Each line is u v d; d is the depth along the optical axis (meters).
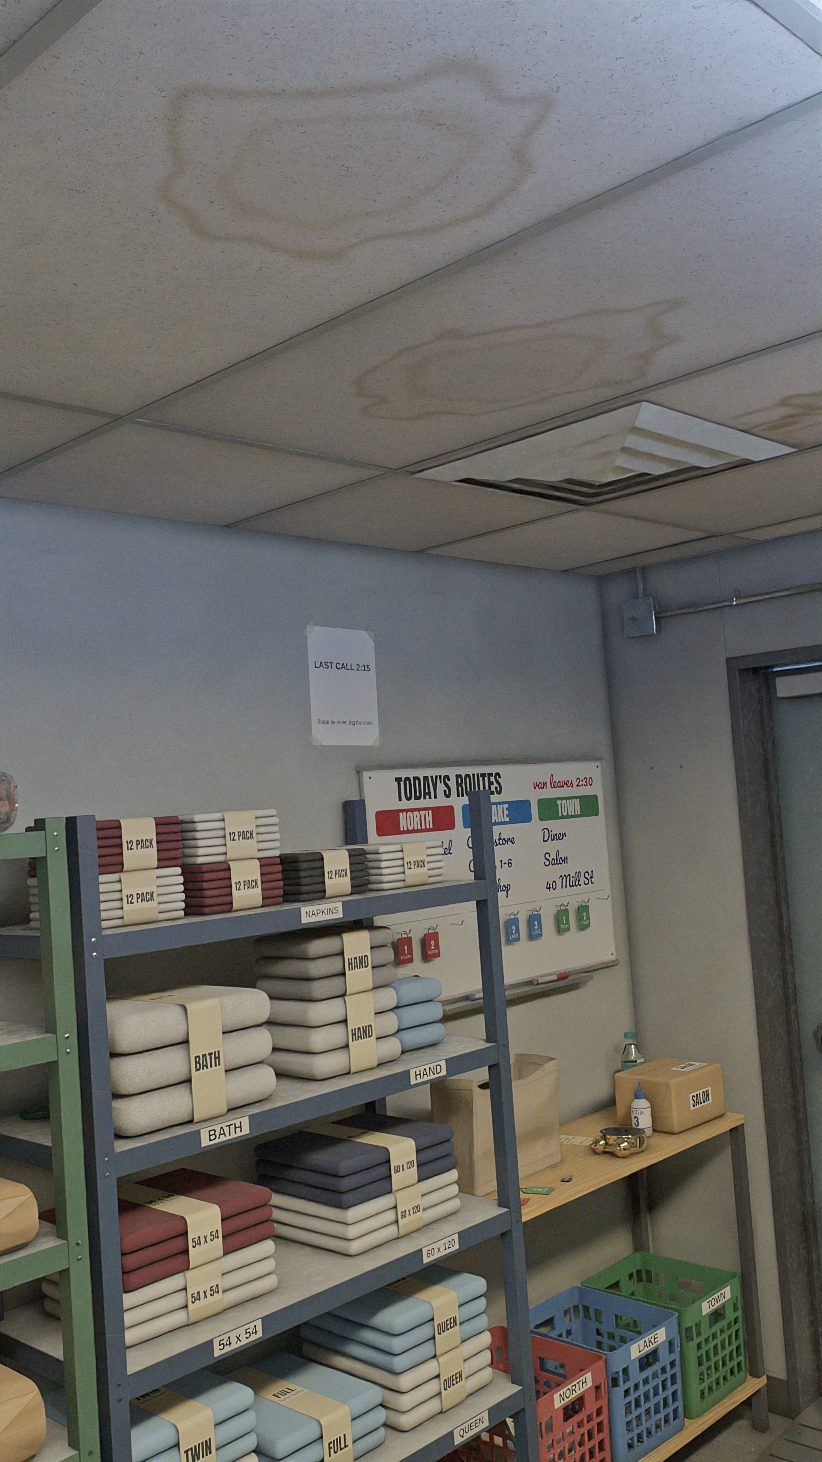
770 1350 3.473
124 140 1.198
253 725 2.840
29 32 1.028
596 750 3.753
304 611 2.980
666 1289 3.550
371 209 1.370
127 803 2.588
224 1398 2.199
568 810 3.603
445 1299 2.576
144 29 1.036
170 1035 2.141
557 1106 3.098
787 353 1.946
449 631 3.336
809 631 3.377
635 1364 3.026
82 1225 1.956
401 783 3.134
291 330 1.708
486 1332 2.664
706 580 3.589
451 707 3.315
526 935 3.422
